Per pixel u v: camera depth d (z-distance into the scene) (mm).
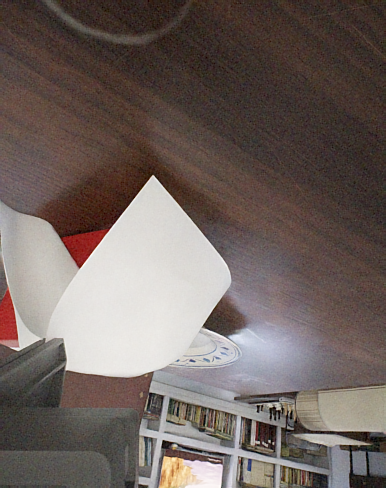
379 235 249
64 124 207
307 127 185
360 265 284
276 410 2692
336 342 429
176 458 4621
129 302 213
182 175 228
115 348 214
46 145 223
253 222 258
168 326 229
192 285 241
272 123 186
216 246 291
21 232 218
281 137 192
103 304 205
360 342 418
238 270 319
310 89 167
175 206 233
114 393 774
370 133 182
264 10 143
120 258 208
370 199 221
